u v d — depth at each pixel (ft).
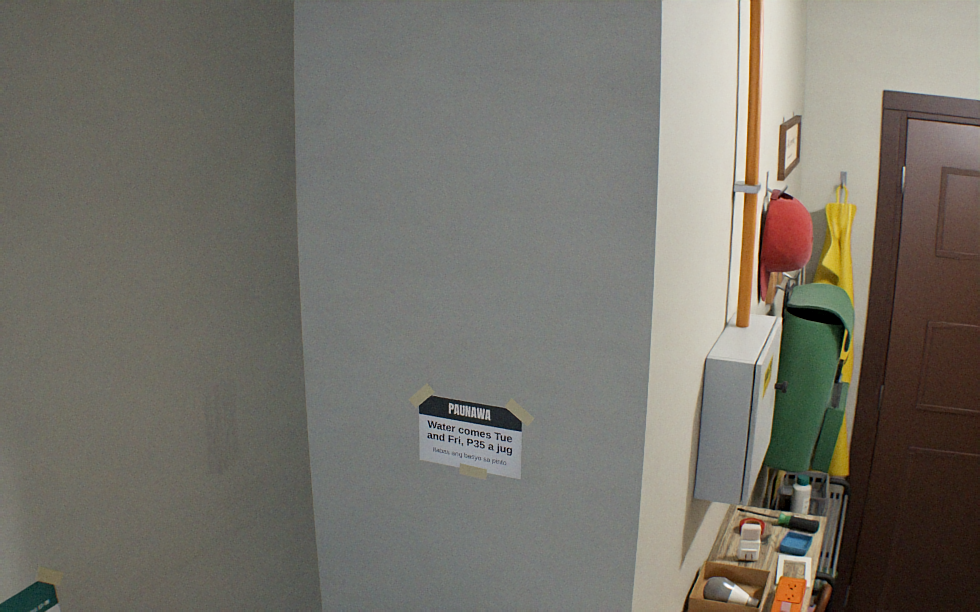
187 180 3.614
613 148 3.723
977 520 10.115
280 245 4.263
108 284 3.270
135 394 3.463
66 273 3.067
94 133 3.106
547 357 4.052
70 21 2.907
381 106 4.060
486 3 3.768
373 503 4.596
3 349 2.828
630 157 3.706
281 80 4.103
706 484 5.331
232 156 3.859
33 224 2.897
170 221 3.551
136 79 3.261
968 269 9.549
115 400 3.361
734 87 5.250
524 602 4.408
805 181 10.041
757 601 5.623
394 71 3.996
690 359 4.746
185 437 3.767
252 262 4.081
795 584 5.764
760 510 7.002
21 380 2.914
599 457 4.074
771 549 6.427
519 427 4.183
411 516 4.528
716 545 6.512
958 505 10.172
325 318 4.434
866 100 9.561
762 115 6.503
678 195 4.069
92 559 3.286
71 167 3.026
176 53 3.440
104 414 3.310
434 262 4.146
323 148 4.219
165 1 3.331
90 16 2.989
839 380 8.202
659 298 3.923
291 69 4.161
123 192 3.286
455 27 3.844
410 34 3.926
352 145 4.159
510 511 4.310
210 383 3.893
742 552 6.258
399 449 4.456
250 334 4.124
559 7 3.660
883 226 9.784
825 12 9.489
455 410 4.285
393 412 4.417
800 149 9.663
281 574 4.522
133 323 3.418
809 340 7.519
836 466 10.228
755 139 5.395
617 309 3.882
